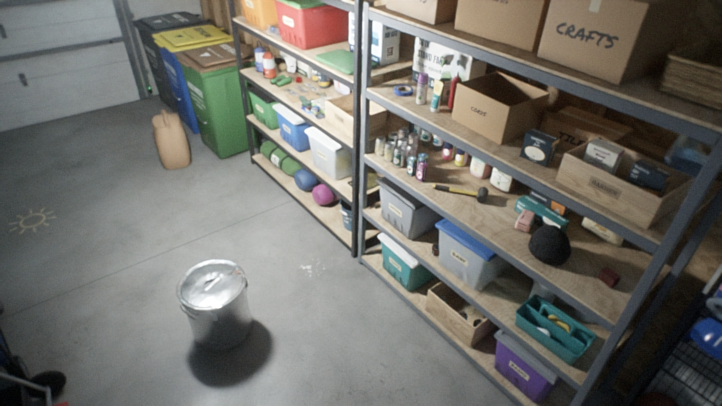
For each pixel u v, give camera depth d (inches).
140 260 141.26
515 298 103.06
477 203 101.53
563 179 75.41
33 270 136.90
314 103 139.11
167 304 127.51
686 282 90.07
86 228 152.91
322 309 127.23
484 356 111.53
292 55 129.05
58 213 159.04
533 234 88.33
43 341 116.92
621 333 74.94
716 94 56.97
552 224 92.41
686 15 64.79
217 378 109.59
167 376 109.74
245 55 173.62
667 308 95.13
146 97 235.53
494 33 78.50
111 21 210.29
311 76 158.68
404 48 127.36
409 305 126.63
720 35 72.03
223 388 107.55
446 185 107.01
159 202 165.34
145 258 142.01
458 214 98.18
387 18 92.66
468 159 116.74
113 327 120.87
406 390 108.10
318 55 121.25
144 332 119.80
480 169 108.07
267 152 177.61
